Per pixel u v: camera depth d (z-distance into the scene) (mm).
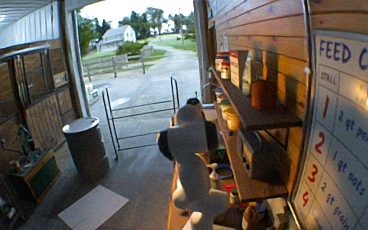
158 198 2681
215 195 839
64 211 2407
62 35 4464
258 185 920
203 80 5047
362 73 315
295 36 674
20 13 3756
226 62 1446
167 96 7405
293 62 732
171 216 1240
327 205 475
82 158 2974
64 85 5046
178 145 700
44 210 2385
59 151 4160
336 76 435
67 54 4732
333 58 434
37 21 4364
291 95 795
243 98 1022
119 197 2719
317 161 572
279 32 815
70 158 3845
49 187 2852
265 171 935
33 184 2468
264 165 921
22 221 2011
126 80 11650
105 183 3051
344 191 395
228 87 1253
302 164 681
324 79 503
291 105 805
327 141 511
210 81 4836
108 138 4606
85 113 5422
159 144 720
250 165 937
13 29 4408
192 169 677
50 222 2174
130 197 2728
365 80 307
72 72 4879
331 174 477
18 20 4307
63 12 4301
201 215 896
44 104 3800
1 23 3606
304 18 522
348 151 396
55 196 2715
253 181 954
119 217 2364
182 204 853
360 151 341
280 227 805
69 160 3770
